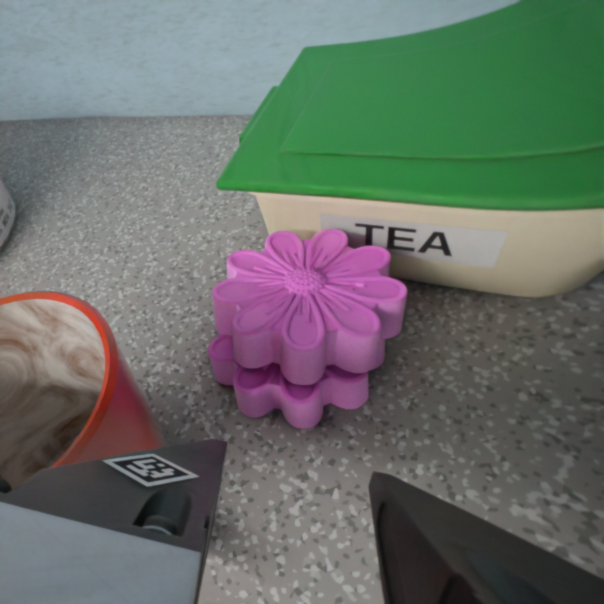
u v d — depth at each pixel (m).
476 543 0.082
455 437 0.187
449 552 0.076
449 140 0.193
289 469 0.198
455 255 0.207
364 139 0.209
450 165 0.186
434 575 0.075
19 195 0.408
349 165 0.204
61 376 0.200
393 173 0.193
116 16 0.371
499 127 0.189
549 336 0.201
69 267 0.326
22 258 0.349
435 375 0.205
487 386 0.195
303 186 0.205
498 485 0.172
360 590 0.165
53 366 0.195
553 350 0.197
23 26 0.419
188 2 0.337
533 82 0.199
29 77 0.463
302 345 0.176
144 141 0.403
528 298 0.214
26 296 0.166
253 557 0.182
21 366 0.191
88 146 0.427
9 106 0.509
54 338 0.181
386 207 0.203
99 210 0.359
